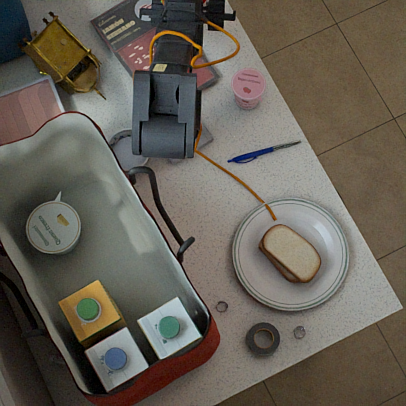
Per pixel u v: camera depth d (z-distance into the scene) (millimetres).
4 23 1436
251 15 2429
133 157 1496
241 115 1541
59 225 1417
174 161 1506
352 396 2136
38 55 1470
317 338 1430
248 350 1425
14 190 1386
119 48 1565
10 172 1320
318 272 1452
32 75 1564
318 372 2153
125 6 1589
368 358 2162
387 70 2381
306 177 1508
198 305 1329
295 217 1477
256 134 1531
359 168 2302
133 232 1478
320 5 2437
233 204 1495
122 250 1470
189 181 1507
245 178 1508
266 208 1475
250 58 1572
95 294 1265
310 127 2334
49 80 1512
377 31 2414
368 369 2154
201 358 1290
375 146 2319
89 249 1470
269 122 1537
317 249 1464
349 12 2431
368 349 2168
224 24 1591
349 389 2141
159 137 1148
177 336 1246
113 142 1497
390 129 2332
